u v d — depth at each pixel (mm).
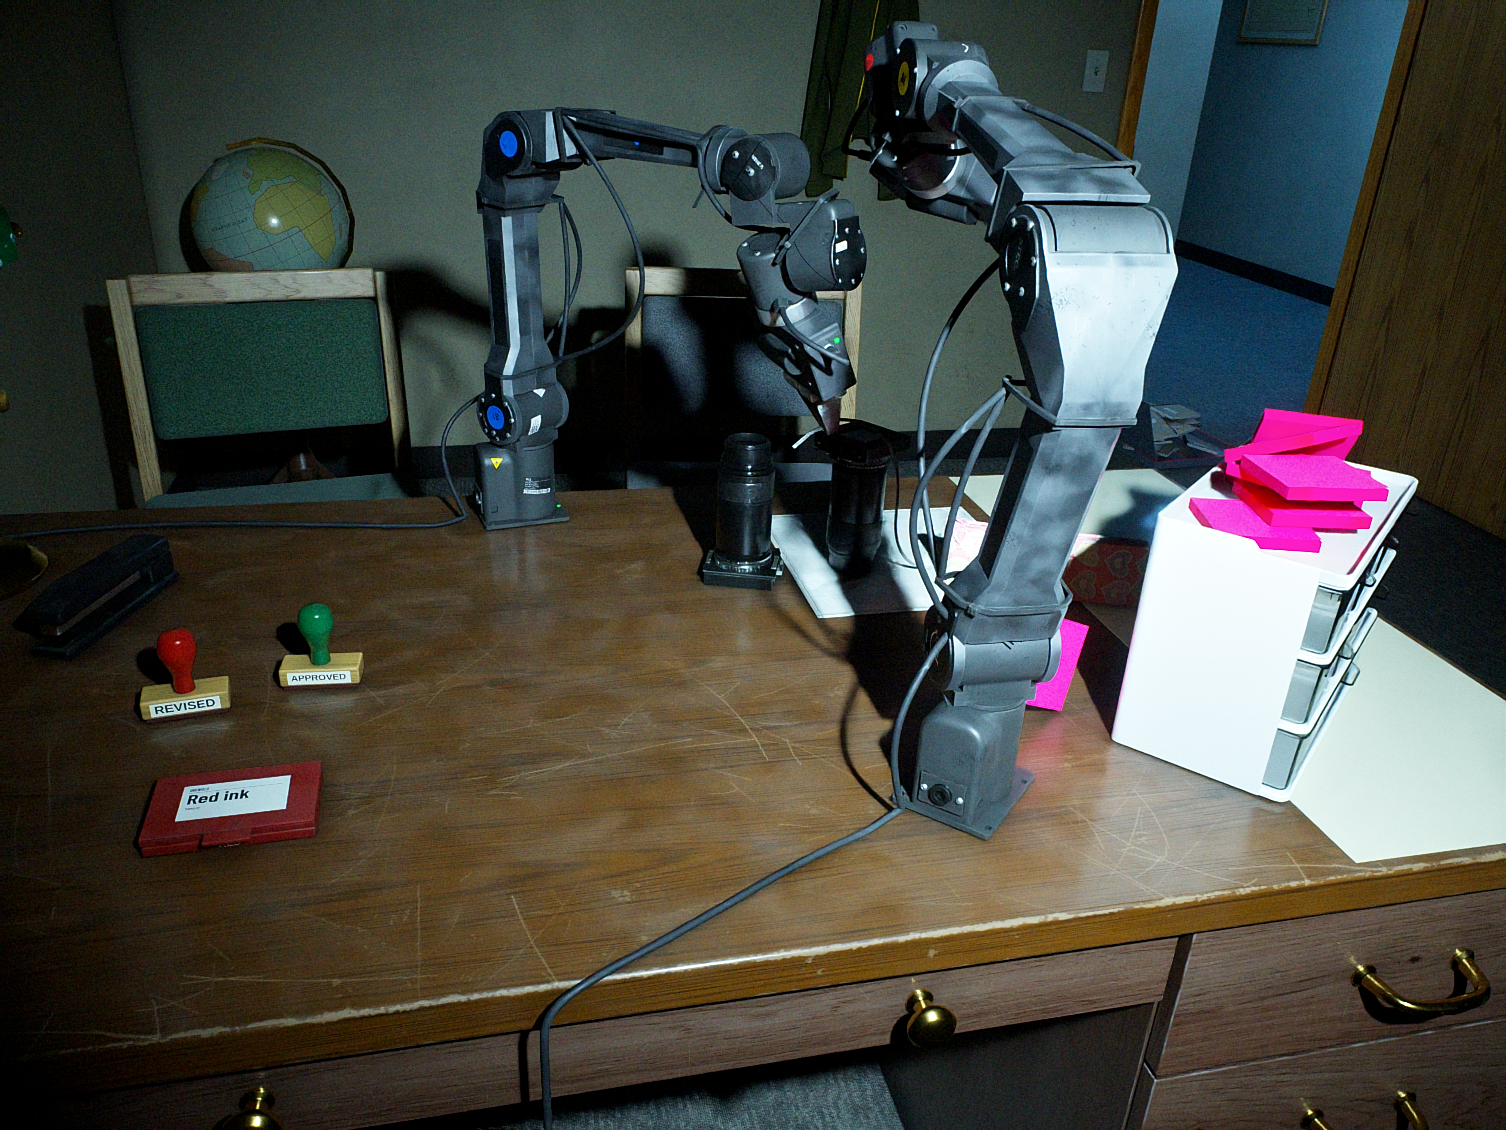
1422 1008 844
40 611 971
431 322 3264
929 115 830
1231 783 897
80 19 2537
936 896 768
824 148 3217
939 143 923
